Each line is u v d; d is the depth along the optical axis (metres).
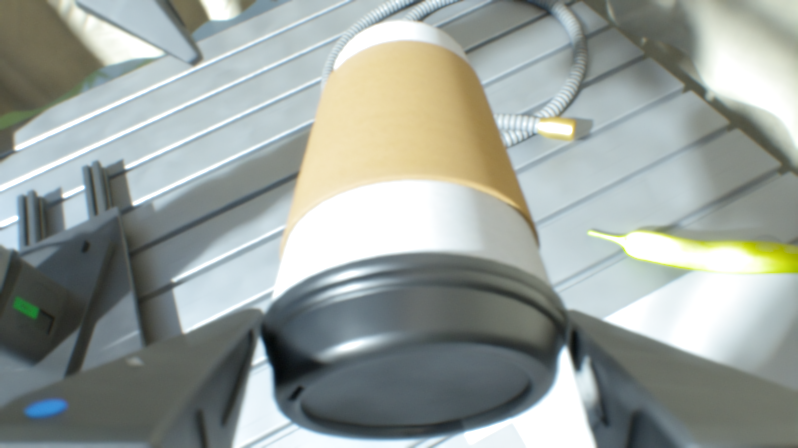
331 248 0.107
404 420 0.132
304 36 0.733
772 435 0.076
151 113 0.704
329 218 0.114
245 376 0.117
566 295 0.469
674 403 0.084
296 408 0.113
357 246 0.104
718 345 0.420
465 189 0.116
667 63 0.711
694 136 0.534
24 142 0.719
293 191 0.589
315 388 0.111
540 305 0.106
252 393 0.473
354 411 0.124
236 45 0.750
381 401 0.121
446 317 0.096
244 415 0.463
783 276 0.440
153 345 0.108
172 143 0.666
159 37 0.146
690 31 0.574
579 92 0.591
